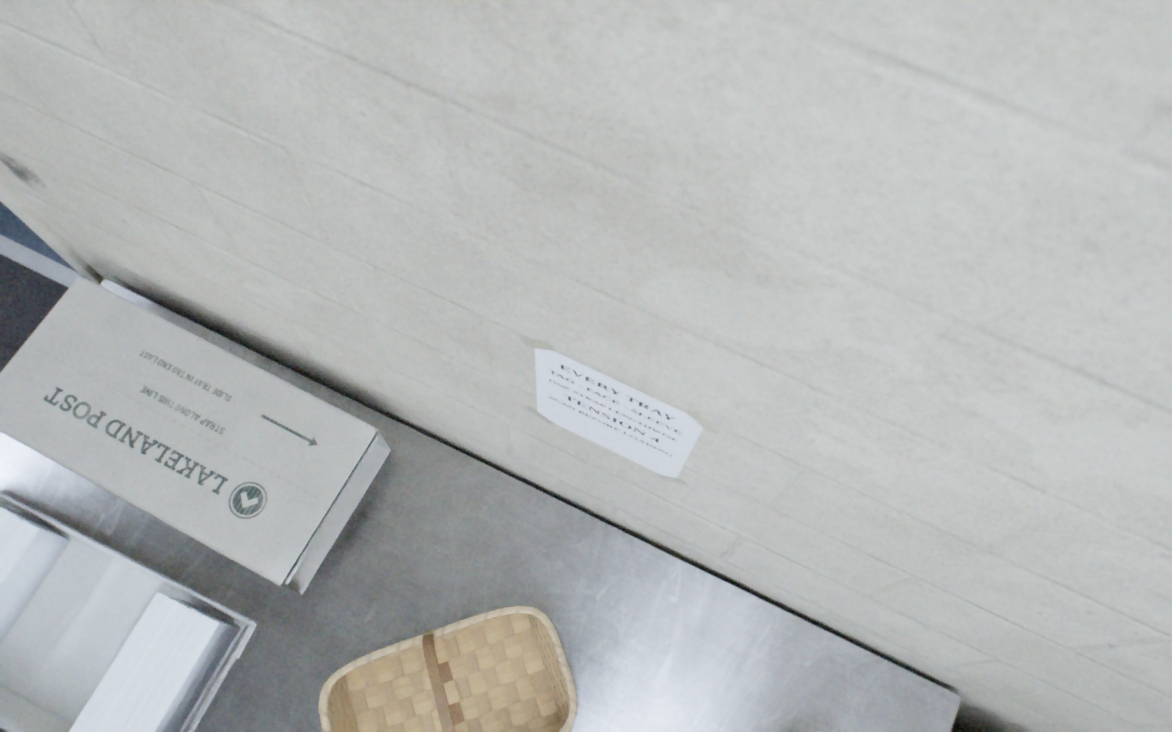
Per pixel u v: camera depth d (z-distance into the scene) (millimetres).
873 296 662
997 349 649
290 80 780
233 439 1595
